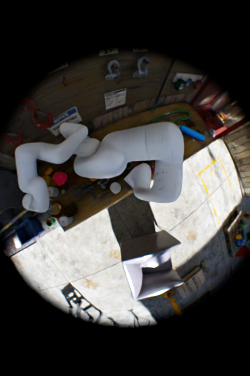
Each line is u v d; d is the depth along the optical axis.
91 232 1.477
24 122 0.284
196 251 1.616
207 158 1.805
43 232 0.770
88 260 1.425
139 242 1.087
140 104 0.666
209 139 0.803
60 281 1.312
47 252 1.352
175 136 0.143
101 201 0.660
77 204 0.642
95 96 0.402
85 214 0.642
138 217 1.567
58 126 0.444
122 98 0.501
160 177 0.226
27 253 1.287
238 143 1.557
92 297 1.340
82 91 0.337
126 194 0.679
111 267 1.451
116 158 0.190
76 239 1.441
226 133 0.738
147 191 0.287
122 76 0.349
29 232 0.740
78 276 1.370
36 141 0.424
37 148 0.274
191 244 1.616
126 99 0.524
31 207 0.300
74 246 1.425
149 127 0.159
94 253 1.449
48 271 1.307
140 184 0.407
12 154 0.360
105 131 0.702
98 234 1.485
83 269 1.397
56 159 0.311
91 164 0.200
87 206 0.648
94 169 0.205
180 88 0.498
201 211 1.688
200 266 1.591
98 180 0.669
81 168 0.221
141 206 1.586
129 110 0.684
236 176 1.889
